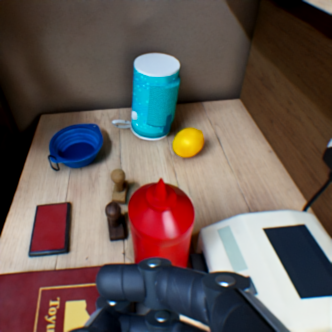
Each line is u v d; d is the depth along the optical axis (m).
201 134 0.612
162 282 0.118
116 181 0.531
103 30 0.701
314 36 0.460
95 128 0.691
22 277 0.418
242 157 0.620
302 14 0.486
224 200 0.540
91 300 0.383
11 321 0.375
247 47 0.717
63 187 0.613
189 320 0.396
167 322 0.122
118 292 0.126
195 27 0.689
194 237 0.490
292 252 0.342
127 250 0.486
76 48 0.732
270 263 0.336
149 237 0.314
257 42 0.656
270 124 0.626
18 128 0.908
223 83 0.784
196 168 0.611
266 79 0.627
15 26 0.701
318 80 0.459
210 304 0.101
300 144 0.521
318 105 0.463
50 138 0.750
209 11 0.665
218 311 0.093
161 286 0.117
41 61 0.758
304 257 0.336
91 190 0.597
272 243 0.353
